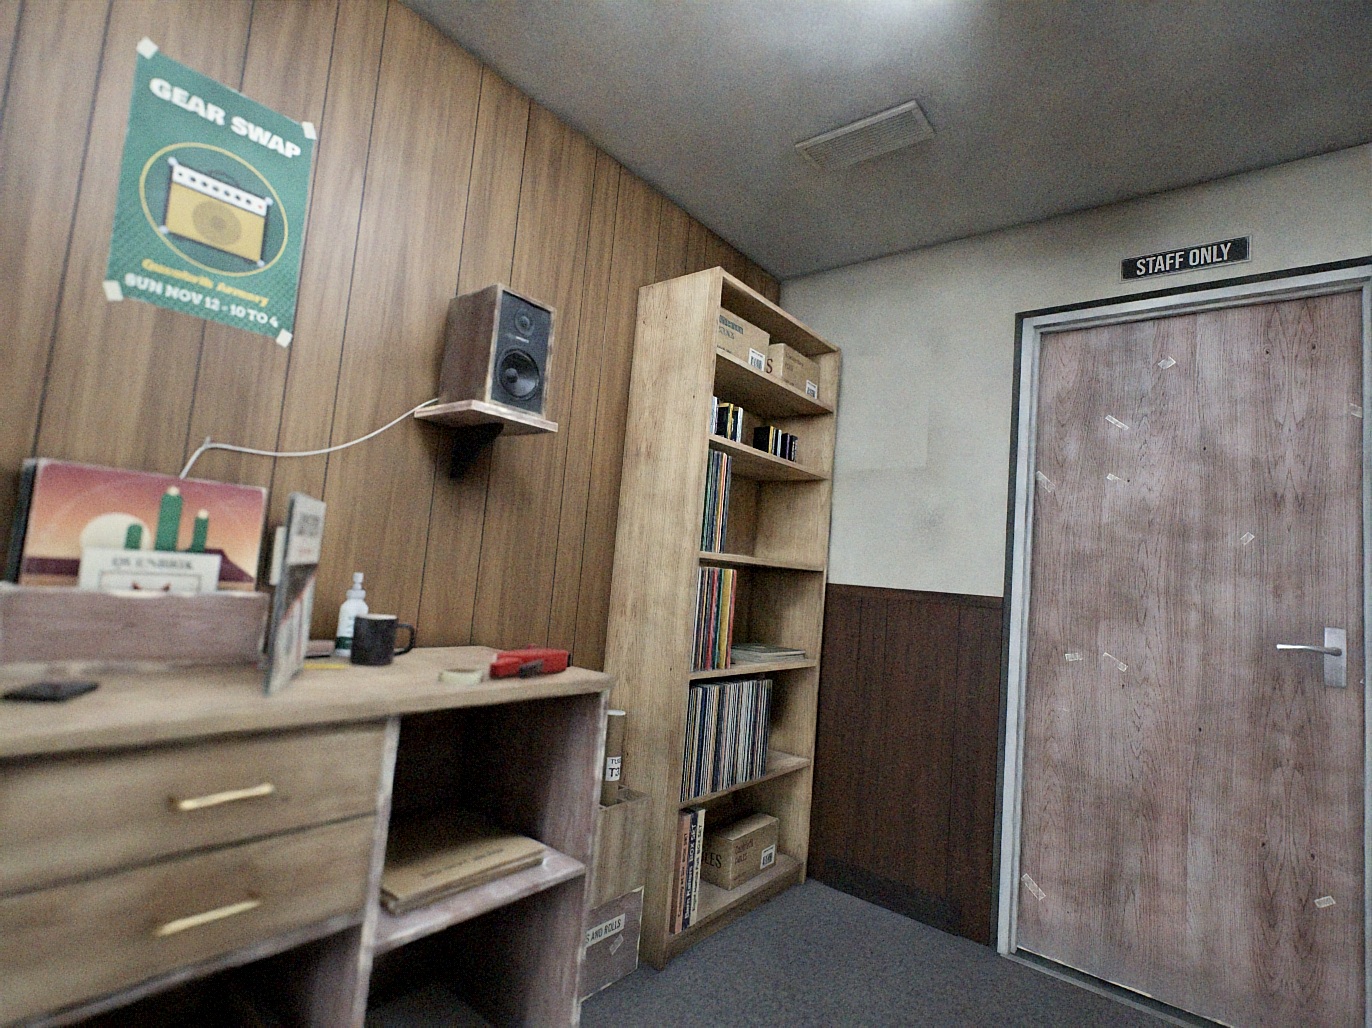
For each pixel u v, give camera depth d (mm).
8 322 1096
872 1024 1705
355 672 1262
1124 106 1743
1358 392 1796
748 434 2730
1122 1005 1876
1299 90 1643
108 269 1192
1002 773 2237
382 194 1571
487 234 1790
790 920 2193
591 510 2086
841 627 2565
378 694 1090
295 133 1425
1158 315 2076
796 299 2871
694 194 2313
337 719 1016
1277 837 1789
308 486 1452
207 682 1074
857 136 1936
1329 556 1793
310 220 1450
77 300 1161
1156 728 1976
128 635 1099
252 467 1369
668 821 1901
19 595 1000
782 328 2441
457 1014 1466
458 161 1722
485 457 1791
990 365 2341
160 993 1168
